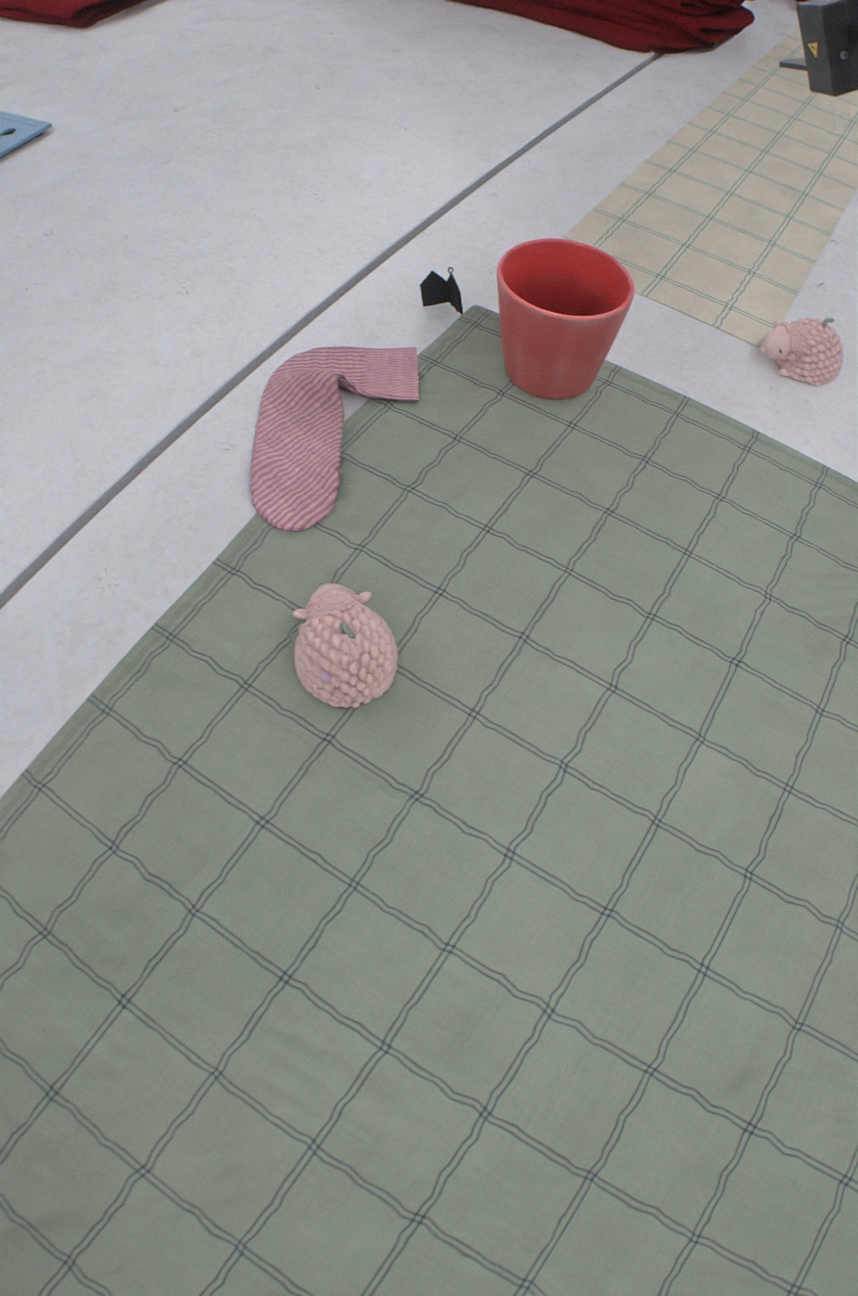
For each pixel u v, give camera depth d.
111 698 0.524
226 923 0.452
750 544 0.596
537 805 0.492
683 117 0.972
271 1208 0.374
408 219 0.811
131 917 0.452
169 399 0.667
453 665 0.540
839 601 0.572
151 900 0.457
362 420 0.654
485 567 0.581
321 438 0.635
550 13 1.124
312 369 0.678
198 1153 0.387
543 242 0.633
